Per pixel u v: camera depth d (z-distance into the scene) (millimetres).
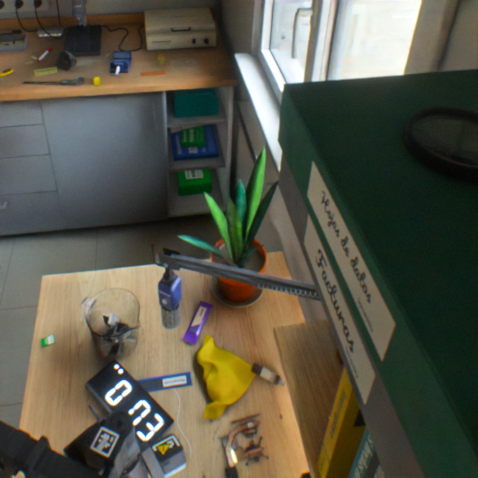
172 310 1124
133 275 1445
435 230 344
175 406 1152
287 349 733
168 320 1148
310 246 474
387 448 337
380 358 328
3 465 736
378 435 350
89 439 722
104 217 2438
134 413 1114
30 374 1209
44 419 1127
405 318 293
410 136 411
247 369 1221
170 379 1198
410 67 791
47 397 1166
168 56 2230
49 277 1437
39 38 2366
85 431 797
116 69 2098
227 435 1098
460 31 657
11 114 2065
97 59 2203
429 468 278
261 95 1697
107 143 2207
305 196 456
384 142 423
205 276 1444
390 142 423
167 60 2200
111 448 713
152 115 2160
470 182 383
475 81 506
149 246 2467
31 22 2437
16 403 1860
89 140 2186
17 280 2300
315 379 697
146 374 1211
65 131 2145
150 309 1355
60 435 1100
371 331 338
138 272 1453
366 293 341
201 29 2284
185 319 1332
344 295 397
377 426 351
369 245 333
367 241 336
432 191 375
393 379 312
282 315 1343
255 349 1265
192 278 1438
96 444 717
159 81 2055
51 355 1249
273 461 1062
